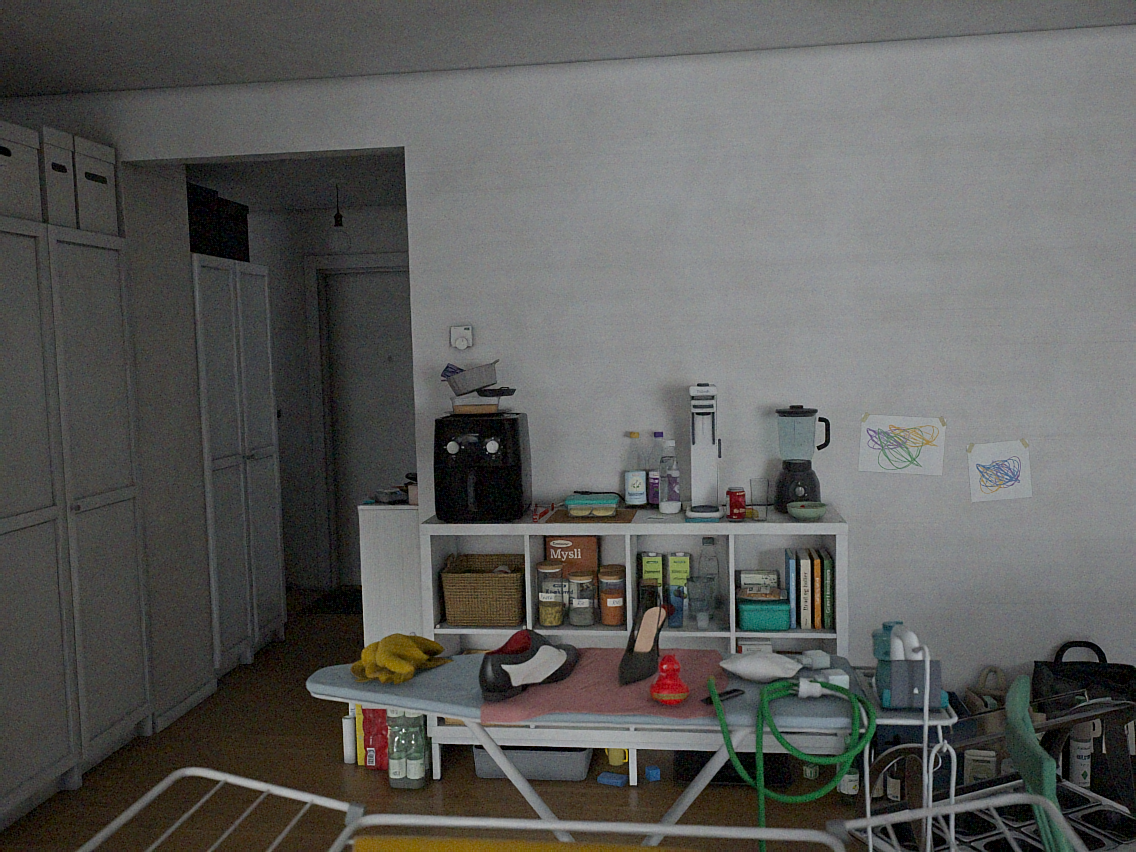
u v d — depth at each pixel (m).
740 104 3.673
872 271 3.660
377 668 2.086
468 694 1.972
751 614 3.452
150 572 4.168
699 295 3.749
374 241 6.399
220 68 3.701
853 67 3.611
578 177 3.772
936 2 3.186
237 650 4.892
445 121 3.820
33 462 3.438
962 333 3.637
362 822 1.416
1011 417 3.639
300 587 6.660
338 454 6.627
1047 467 3.637
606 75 3.727
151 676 4.128
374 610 4.124
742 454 3.777
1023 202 3.574
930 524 3.708
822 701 1.883
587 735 3.541
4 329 3.306
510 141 3.794
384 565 4.102
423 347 3.905
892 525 3.726
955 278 3.625
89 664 3.734
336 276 6.529
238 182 5.388
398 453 6.573
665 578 3.855
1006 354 3.623
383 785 3.620
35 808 3.520
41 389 3.485
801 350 3.717
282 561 5.430
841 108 3.628
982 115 3.568
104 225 3.908
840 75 3.619
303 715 4.340
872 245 3.653
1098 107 3.516
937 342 3.651
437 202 3.850
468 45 3.496
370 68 3.748
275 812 3.433
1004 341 3.621
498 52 3.587
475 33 3.365
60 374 3.571
